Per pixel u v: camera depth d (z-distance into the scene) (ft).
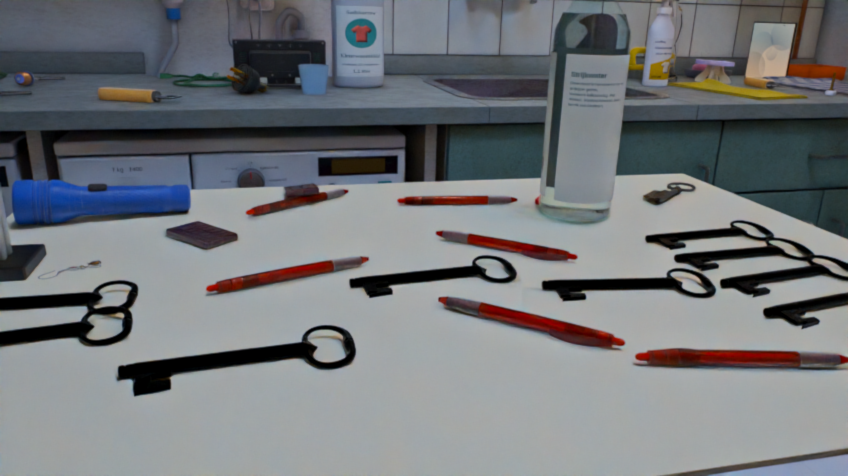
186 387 1.331
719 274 1.986
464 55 6.135
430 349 1.505
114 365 1.403
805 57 7.007
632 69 6.127
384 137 4.147
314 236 2.215
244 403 1.283
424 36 5.968
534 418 1.261
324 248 2.109
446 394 1.331
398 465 1.122
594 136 2.300
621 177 3.120
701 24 6.595
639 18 6.415
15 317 1.601
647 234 2.327
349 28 4.759
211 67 5.637
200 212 2.433
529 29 6.184
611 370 1.438
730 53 6.775
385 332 1.577
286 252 2.066
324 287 1.818
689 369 1.450
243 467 1.107
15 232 2.175
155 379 1.356
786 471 1.149
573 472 1.117
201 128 4.215
